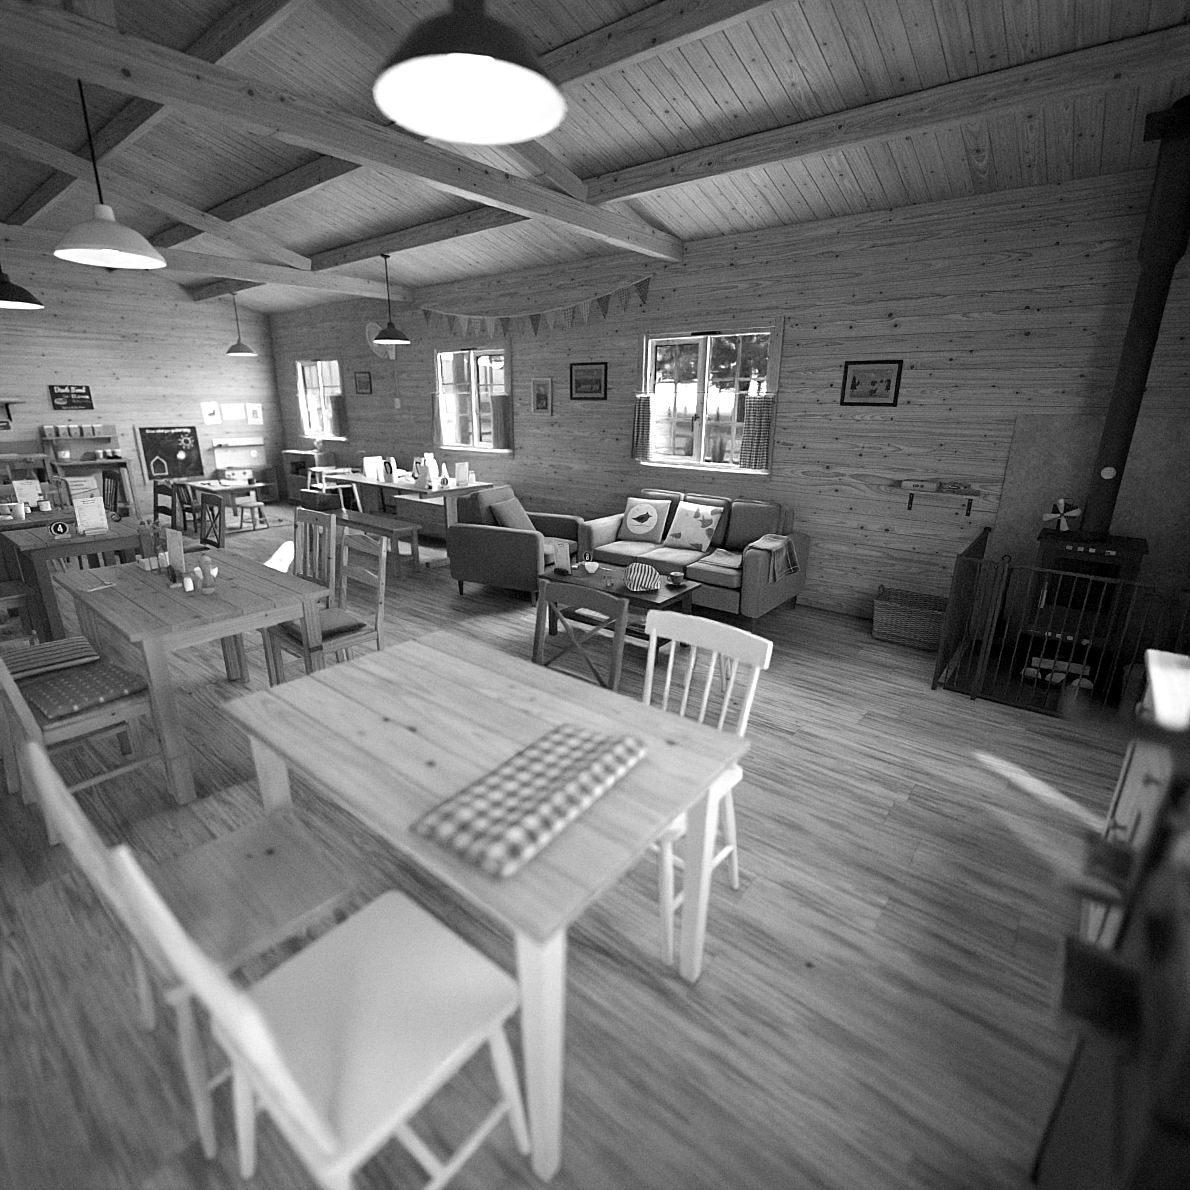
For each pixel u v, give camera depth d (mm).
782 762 2767
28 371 7290
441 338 6917
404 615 4611
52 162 4542
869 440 4345
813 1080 1458
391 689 1766
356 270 6718
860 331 4221
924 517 4234
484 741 1501
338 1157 915
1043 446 3704
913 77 2863
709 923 1906
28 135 4413
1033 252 3545
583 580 4004
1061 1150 1070
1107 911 1583
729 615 4672
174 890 1416
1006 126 3065
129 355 8022
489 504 4967
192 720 3077
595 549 4941
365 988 1186
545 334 5966
